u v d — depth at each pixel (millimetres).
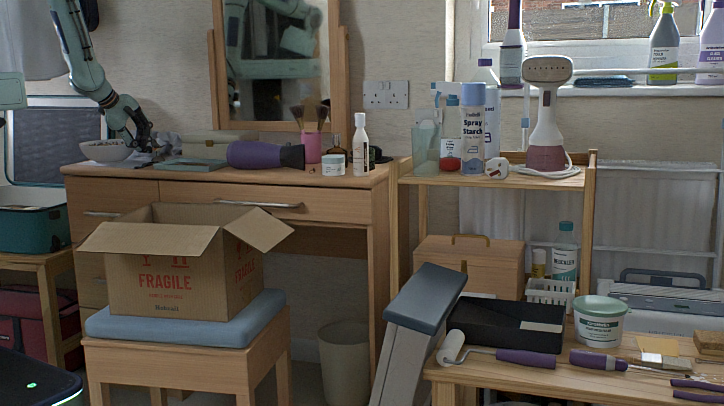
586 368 1250
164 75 2402
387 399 1287
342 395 2099
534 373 1235
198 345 1600
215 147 2109
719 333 1327
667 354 1286
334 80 2126
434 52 2083
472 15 2167
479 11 2157
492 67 2164
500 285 1690
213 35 2228
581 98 1976
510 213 2026
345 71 2102
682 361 1249
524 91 1903
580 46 2086
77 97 2496
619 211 1930
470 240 1830
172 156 2268
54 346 2263
